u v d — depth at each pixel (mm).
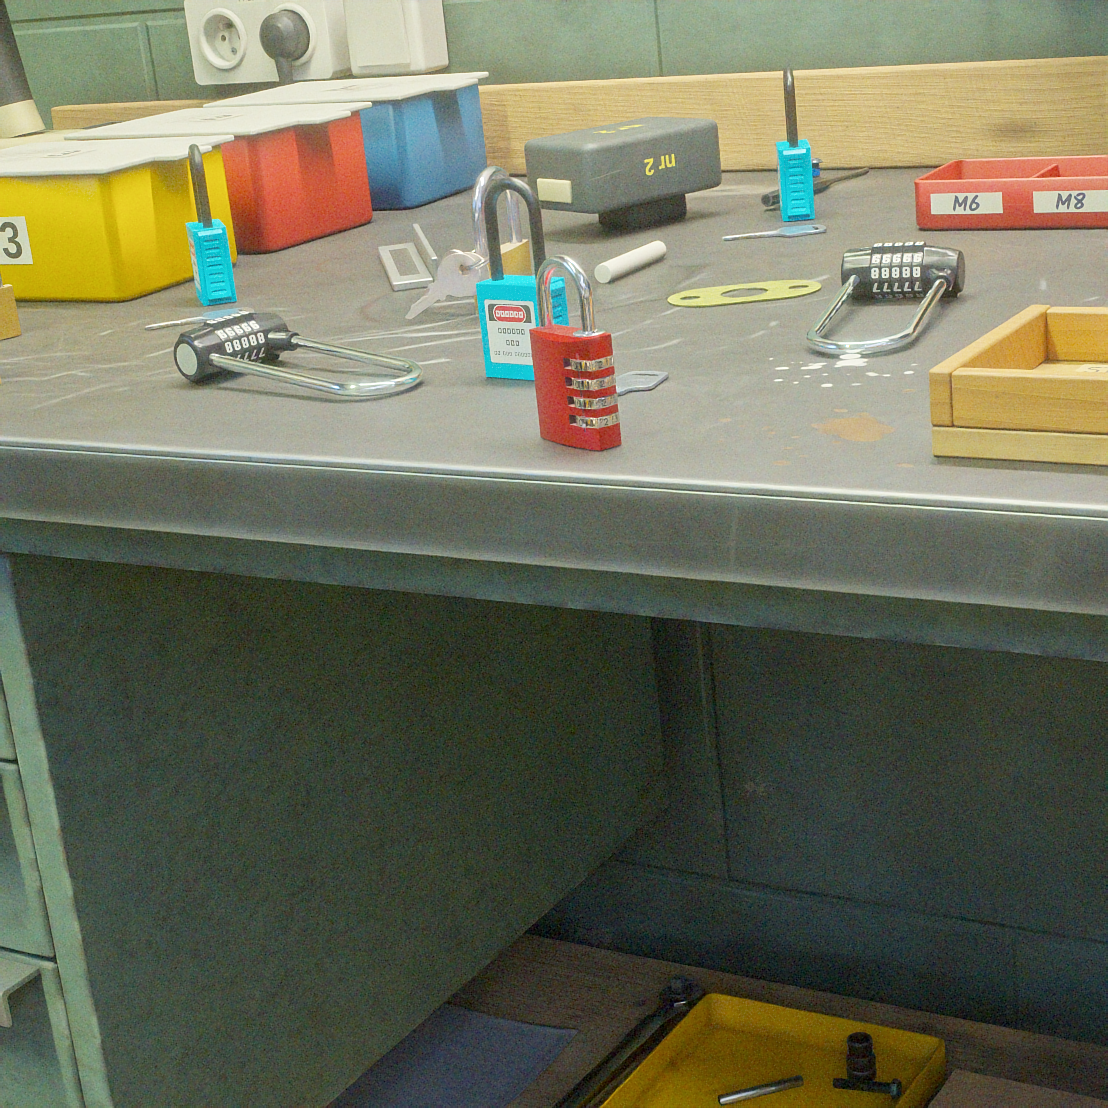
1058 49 1447
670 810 1822
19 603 1100
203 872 1243
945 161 1484
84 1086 1196
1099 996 1663
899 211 1335
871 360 964
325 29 1710
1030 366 864
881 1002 1772
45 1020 1195
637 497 823
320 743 1331
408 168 1549
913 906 1726
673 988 1711
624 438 879
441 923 1465
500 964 1826
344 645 1345
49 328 1252
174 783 1215
